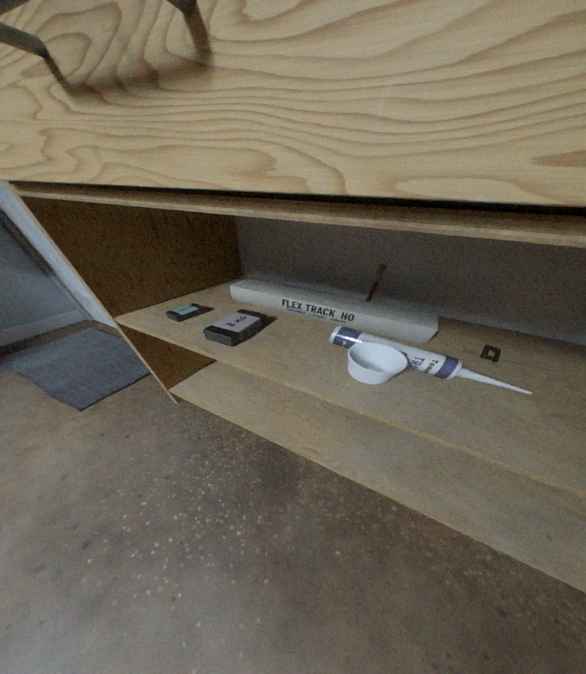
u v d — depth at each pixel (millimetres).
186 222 533
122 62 128
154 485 590
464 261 479
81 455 648
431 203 437
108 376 920
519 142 88
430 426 288
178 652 378
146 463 637
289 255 656
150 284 528
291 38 95
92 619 402
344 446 602
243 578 454
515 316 508
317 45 93
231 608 421
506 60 77
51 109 170
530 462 253
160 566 463
